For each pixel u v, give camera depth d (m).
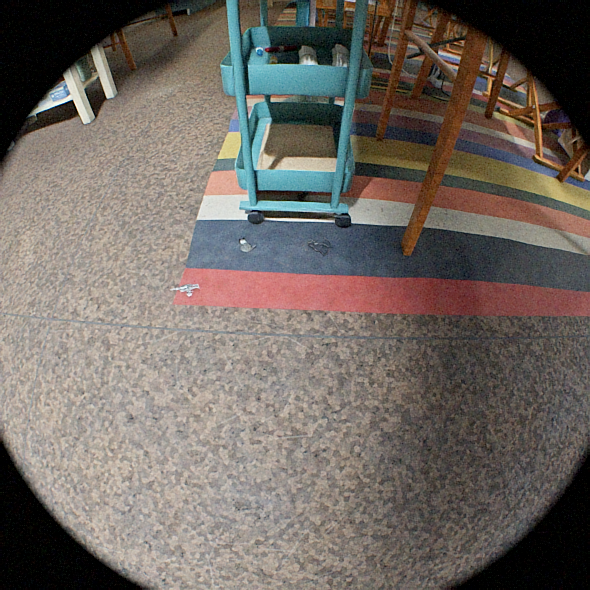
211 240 0.862
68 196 0.979
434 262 0.843
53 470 0.540
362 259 0.840
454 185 1.012
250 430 0.632
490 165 1.102
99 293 0.778
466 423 0.635
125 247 0.852
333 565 0.490
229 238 0.866
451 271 0.831
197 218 0.902
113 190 0.978
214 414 0.645
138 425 0.621
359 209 0.927
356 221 0.904
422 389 0.677
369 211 0.925
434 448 0.611
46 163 1.117
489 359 0.709
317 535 0.525
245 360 0.705
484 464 0.585
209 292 0.784
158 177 1.000
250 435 0.626
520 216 0.964
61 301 0.763
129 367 0.685
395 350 0.721
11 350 0.679
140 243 0.859
